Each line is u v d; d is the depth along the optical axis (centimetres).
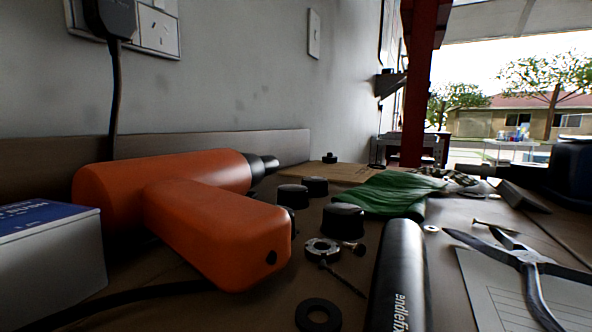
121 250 17.9
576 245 22.5
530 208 32.4
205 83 37.5
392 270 13.7
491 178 50.6
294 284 16.4
